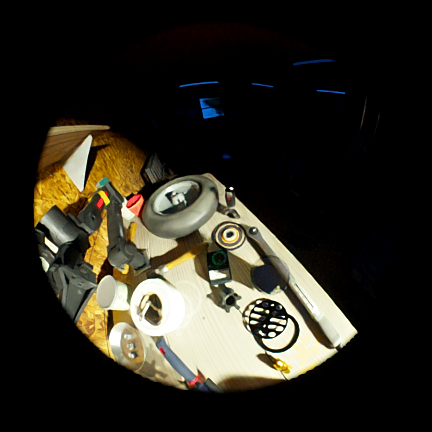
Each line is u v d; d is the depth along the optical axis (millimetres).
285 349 110
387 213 784
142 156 1578
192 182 532
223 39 585
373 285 342
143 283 239
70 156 195
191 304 235
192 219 361
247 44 691
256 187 1950
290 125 4448
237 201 497
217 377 83
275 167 2391
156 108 2475
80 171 252
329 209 732
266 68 1530
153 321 164
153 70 1003
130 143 1138
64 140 109
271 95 3575
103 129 272
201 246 340
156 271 286
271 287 188
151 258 352
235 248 336
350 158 2318
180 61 1001
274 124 4655
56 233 70
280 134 2052
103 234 371
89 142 225
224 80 2452
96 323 117
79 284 61
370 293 315
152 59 699
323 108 2535
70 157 197
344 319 102
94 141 419
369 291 333
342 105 1787
